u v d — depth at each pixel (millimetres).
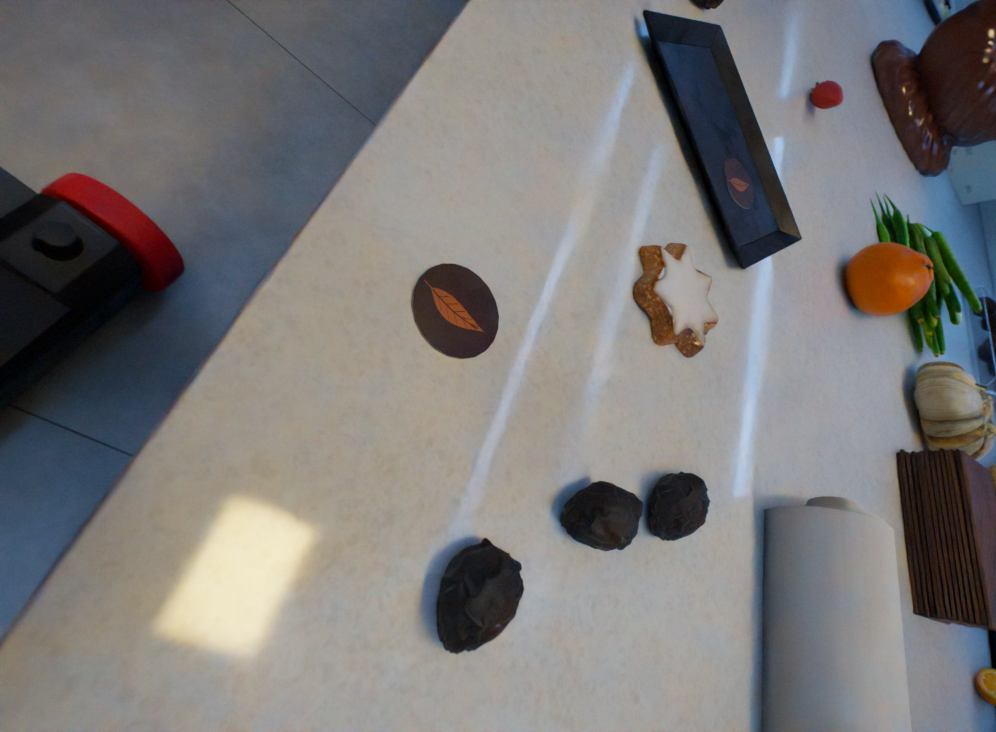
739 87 342
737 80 342
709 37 335
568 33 249
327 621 130
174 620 111
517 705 157
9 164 821
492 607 137
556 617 172
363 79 1266
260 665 119
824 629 219
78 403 810
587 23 261
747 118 343
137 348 872
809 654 218
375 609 137
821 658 215
